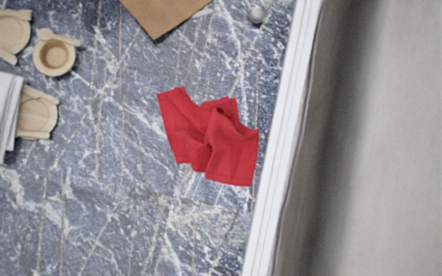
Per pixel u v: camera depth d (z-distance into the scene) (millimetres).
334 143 1367
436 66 738
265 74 1608
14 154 1574
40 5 1633
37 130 1577
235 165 1565
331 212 1240
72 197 1559
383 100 978
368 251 888
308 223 1523
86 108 1593
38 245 1541
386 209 836
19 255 1537
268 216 975
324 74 1775
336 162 1295
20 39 1614
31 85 1601
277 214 967
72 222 1550
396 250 755
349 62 1378
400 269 725
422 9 851
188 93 1600
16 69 1607
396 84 915
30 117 1583
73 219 1551
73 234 1546
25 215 1552
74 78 1604
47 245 1541
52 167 1570
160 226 1550
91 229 1548
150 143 1580
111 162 1573
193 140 1533
